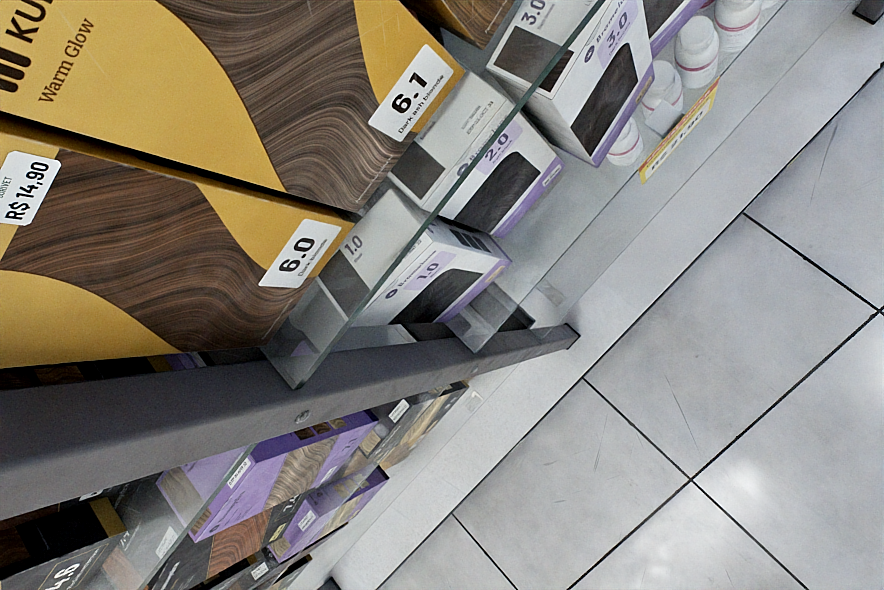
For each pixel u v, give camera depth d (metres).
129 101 0.144
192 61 0.148
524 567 1.094
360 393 0.328
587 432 1.050
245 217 0.202
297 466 0.452
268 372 0.271
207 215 0.188
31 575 0.275
